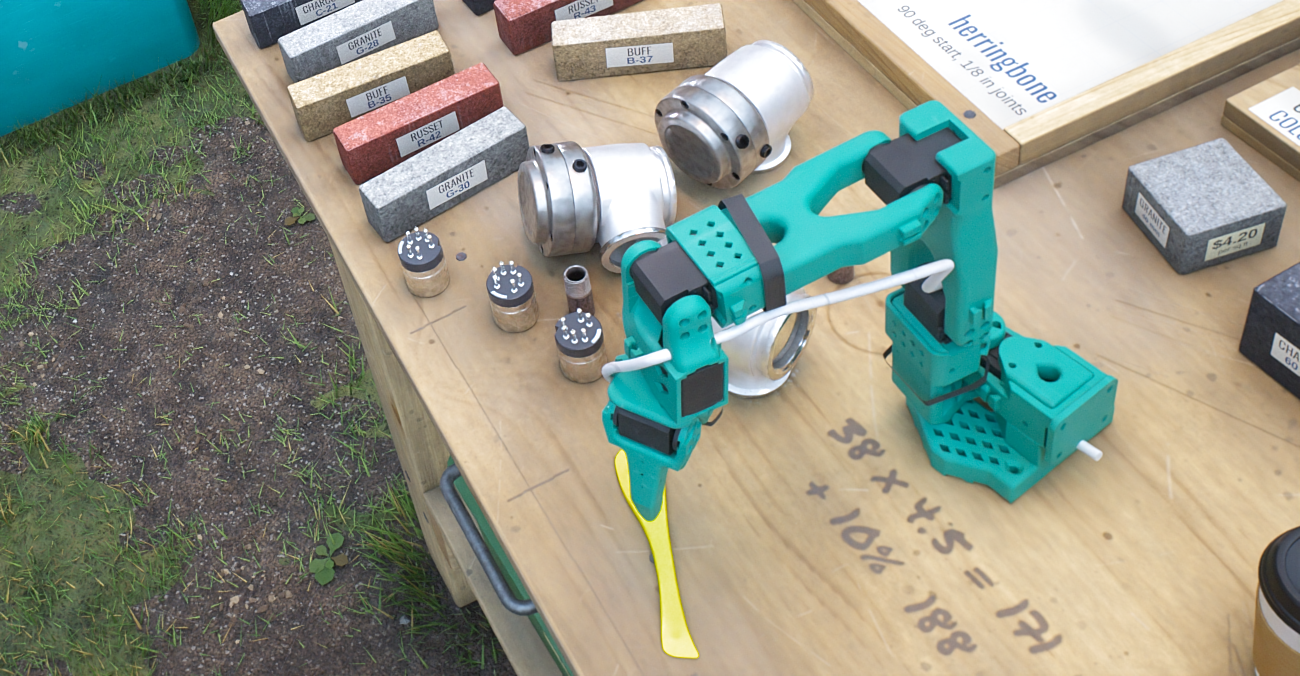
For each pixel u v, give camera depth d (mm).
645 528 983
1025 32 1190
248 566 2014
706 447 1018
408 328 1140
